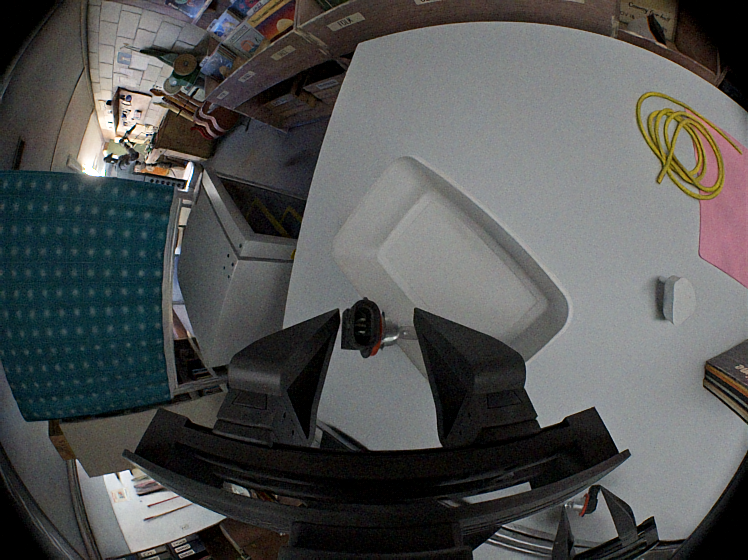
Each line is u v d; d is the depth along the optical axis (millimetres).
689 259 133
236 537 1139
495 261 307
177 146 2256
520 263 278
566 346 252
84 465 430
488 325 313
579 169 232
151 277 786
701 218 108
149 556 503
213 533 1152
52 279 386
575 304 247
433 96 345
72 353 479
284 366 72
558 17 249
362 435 433
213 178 646
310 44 677
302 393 102
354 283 315
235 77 910
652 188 165
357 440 440
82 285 520
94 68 664
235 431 57
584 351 237
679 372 135
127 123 2159
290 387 104
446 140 339
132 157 1721
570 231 249
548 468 55
